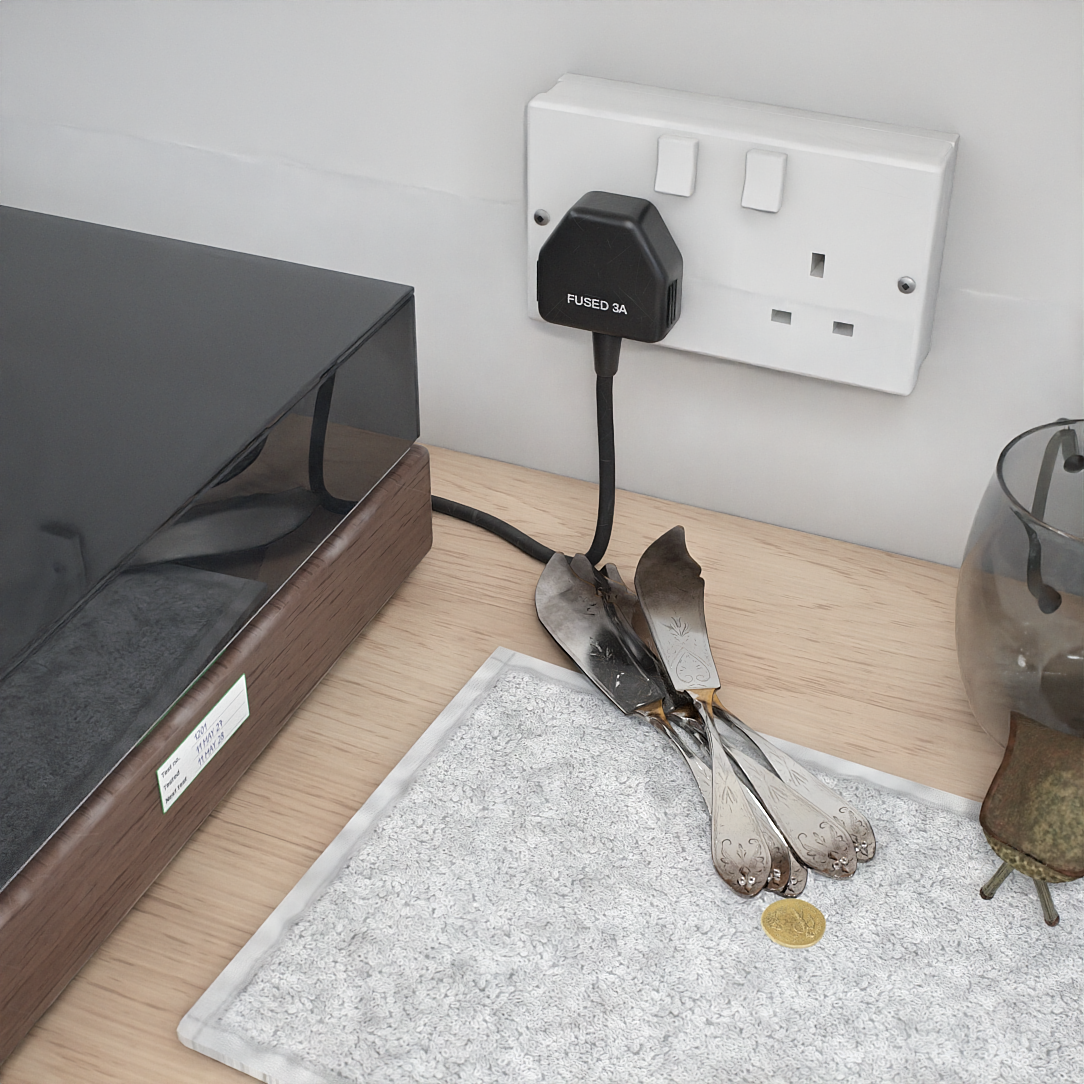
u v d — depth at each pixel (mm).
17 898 462
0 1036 467
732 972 507
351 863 542
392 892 532
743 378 675
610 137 604
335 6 659
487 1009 495
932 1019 493
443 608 657
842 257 594
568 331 695
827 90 600
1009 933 519
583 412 713
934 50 578
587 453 723
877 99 595
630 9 613
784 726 603
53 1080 479
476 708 603
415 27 650
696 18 605
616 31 619
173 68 703
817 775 576
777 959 511
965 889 534
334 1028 489
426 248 701
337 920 522
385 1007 496
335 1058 481
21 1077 480
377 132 681
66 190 759
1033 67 568
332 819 564
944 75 581
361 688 618
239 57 688
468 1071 477
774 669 628
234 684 546
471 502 715
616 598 646
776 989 501
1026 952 513
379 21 655
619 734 592
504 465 738
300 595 576
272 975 505
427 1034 488
